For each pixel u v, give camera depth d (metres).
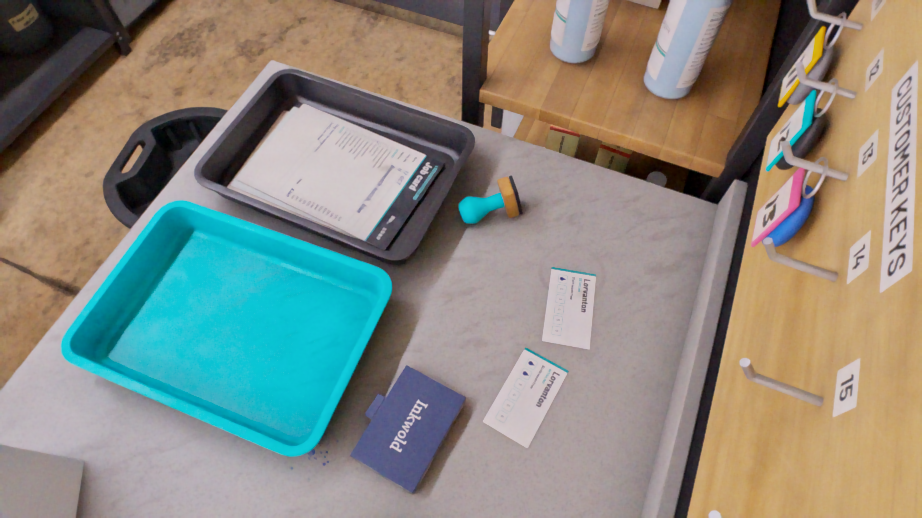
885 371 0.235
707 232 0.676
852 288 0.289
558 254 0.659
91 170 1.836
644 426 0.565
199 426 0.561
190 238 0.662
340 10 2.220
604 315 0.623
